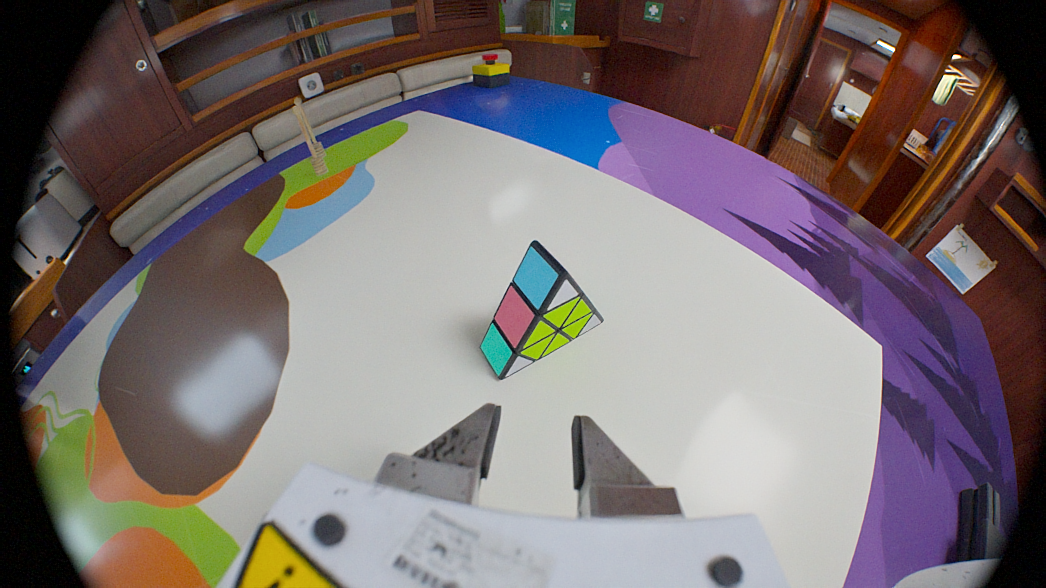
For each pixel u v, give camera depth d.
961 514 0.089
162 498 0.111
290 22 0.659
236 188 0.385
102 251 0.396
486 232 0.274
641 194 0.321
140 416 0.142
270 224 0.299
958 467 0.115
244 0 0.439
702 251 0.265
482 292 0.231
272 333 0.204
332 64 0.821
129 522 0.090
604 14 1.195
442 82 1.139
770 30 0.764
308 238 0.277
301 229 0.287
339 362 0.192
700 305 0.226
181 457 0.133
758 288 0.239
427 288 0.233
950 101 0.962
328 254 0.260
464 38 1.107
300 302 0.224
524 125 0.451
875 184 1.225
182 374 0.173
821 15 1.452
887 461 0.138
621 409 0.177
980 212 0.455
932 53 0.600
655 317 0.218
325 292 0.230
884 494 0.124
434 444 0.077
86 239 0.332
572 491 0.149
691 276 0.245
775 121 2.287
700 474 0.151
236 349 0.193
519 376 0.190
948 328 0.214
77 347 0.170
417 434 0.165
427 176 0.342
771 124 2.105
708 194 0.336
